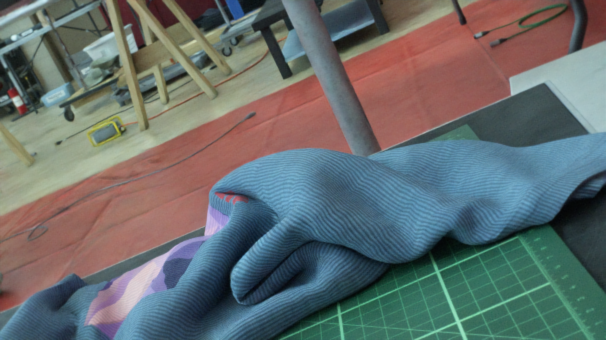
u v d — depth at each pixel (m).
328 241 0.412
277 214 0.484
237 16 8.172
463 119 0.588
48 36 10.734
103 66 7.293
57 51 10.802
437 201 0.410
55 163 5.384
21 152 5.729
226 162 3.424
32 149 6.509
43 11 6.715
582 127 0.482
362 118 1.139
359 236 0.408
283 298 0.409
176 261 0.470
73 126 6.647
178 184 3.452
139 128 4.980
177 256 0.476
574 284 0.337
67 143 5.950
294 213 0.414
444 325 0.353
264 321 0.405
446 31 3.772
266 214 0.488
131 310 0.448
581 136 0.457
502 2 3.792
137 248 2.902
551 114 0.521
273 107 3.964
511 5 3.661
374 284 0.416
